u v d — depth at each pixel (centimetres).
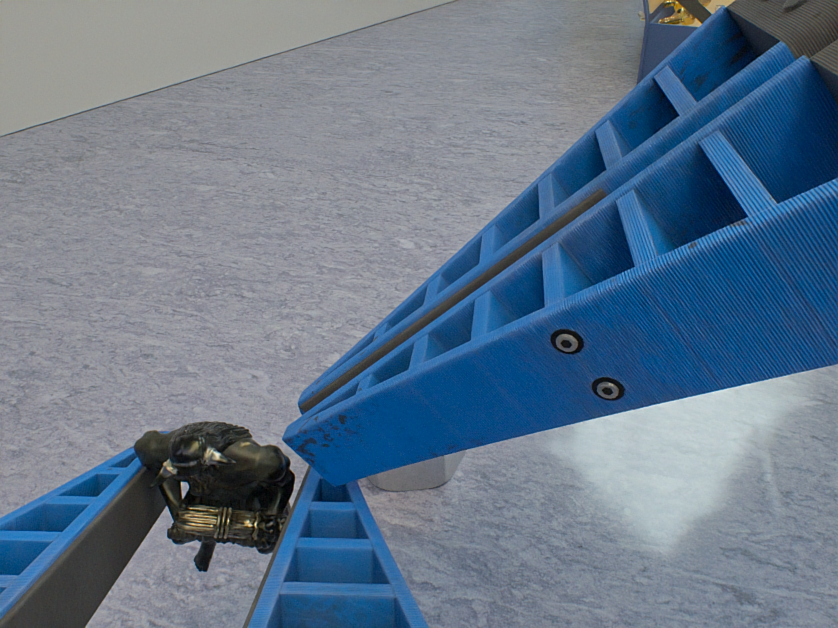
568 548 26.4
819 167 9.7
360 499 13.8
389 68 71.5
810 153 9.7
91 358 36.4
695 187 10.1
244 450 14.1
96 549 13.0
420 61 72.9
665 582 25.2
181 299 40.3
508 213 13.4
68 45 61.7
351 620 10.9
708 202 10.2
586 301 8.8
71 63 62.5
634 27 79.7
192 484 14.3
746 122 9.6
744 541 26.4
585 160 13.3
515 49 74.9
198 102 65.7
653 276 8.2
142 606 25.2
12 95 60.2
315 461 13.4
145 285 41.6
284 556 11.8
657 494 28.3
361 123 60.2
